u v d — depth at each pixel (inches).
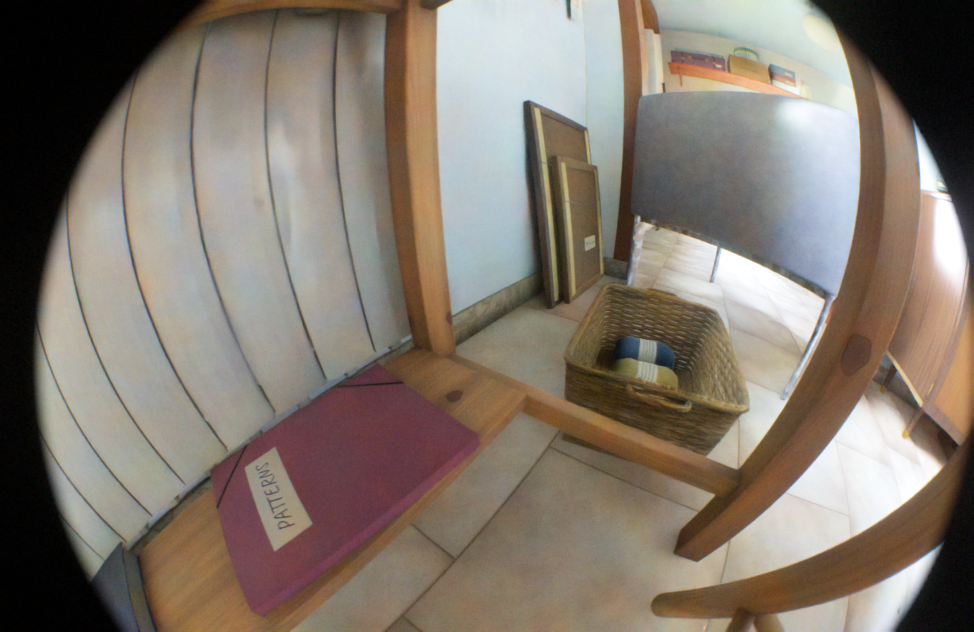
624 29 19.74
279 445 8.08
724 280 49.46
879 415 14.26
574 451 17.30
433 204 10.75
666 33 54.15
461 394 11.40
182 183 3.92
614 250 42.59
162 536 3.72
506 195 26.00
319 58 5.31
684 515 12.82
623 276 43.84
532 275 35.17
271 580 4.27
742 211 18.40
